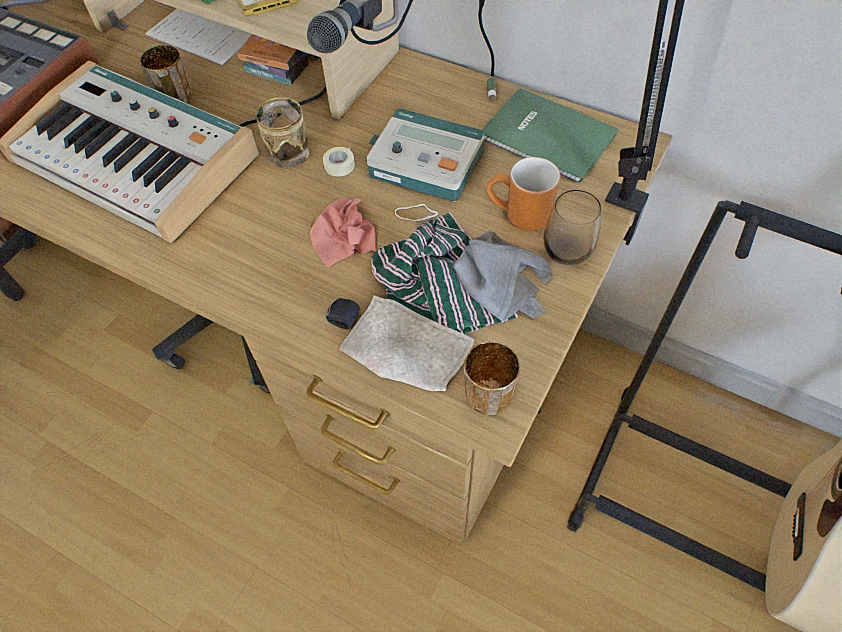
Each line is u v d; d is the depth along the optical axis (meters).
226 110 1.342
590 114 1.310
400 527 1.636
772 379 1.707
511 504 1.659
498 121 1.289
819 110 1.133
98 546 1.630
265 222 1.186
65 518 1.669
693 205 1.411
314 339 1.057
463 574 1.575
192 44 1.449
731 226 1.405
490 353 0.954
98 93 1.284
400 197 1.209
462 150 1.200
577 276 1.108
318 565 1.594
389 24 1.046
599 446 1.733
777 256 1.406
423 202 1.201
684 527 1.620
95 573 1.597
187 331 1.820
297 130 1.197
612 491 1.670
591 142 1.253
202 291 1.111
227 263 1.140
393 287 1.059
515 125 1.282
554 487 1.679
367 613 1.536
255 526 1.646
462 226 1.170
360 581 1.573
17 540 1.643
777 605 1.321
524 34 1.297
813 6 1.018
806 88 1.116
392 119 1.246
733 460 1.597
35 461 1.749
